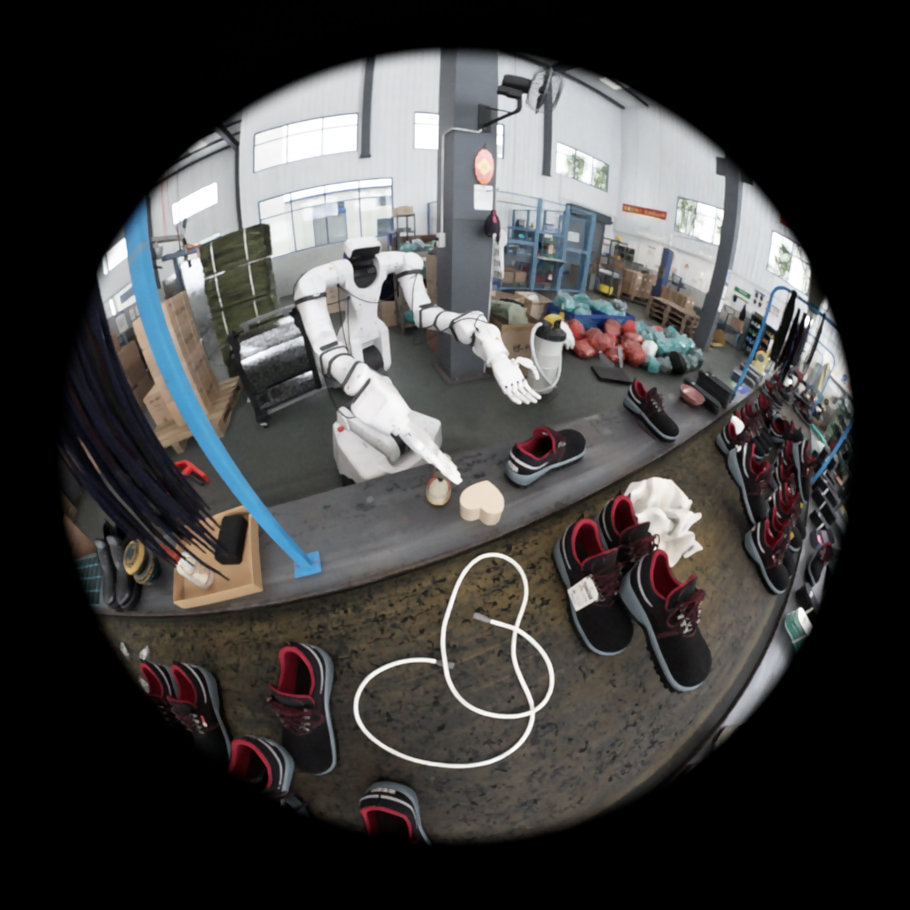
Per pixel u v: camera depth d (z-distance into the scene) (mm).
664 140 3403
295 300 766
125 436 102
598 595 442
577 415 2252
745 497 556
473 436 2028
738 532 584
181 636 343
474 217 1605
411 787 222
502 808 179
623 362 3158
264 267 2229
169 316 1285
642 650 409
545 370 2215
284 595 503
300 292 720
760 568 449
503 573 578
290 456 1844
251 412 2248
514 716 341
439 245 1803
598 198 7203
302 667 372
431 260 2392
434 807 185
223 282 2048
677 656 265
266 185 3869
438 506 708
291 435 2011
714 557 542
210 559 523
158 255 1544
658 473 790
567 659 426
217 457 298
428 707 364
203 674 272
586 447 876
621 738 264
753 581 445
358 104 2950
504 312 2253
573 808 149
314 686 311
